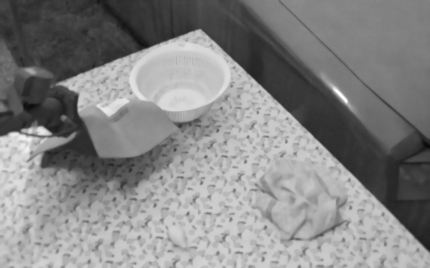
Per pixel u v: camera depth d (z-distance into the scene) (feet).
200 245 3.937
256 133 4.718
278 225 4.015
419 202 5.117
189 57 4.947
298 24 5.322
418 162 4.839
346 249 3.905
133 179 4.359
